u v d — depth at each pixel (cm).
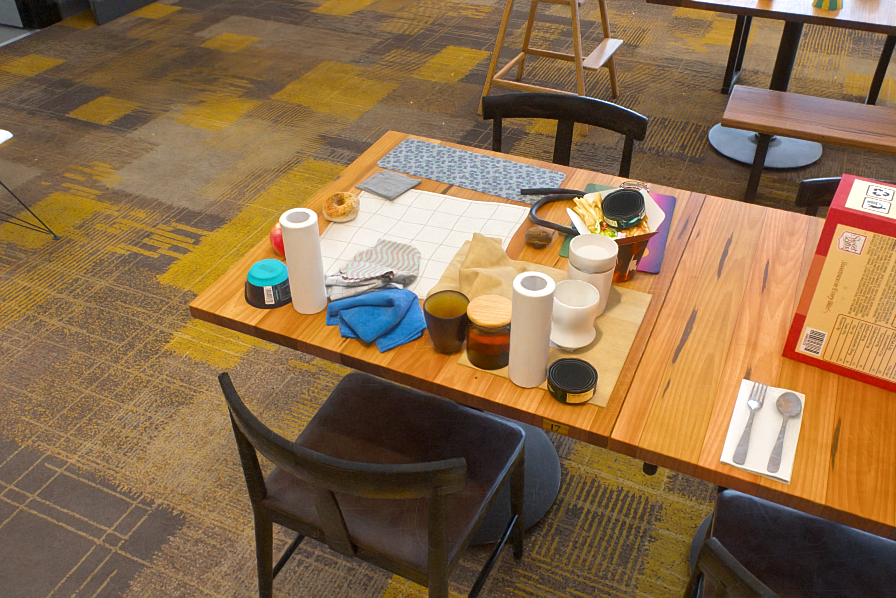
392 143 213.9
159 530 205.5
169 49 472.9
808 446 129.1
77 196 338.6
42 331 268.5
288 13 523.1
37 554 200.0
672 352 147.2
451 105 409.4
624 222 156.9
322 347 149.0
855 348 138.0
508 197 191.0
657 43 477.6
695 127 388.3
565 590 191.5
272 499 155.9
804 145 367.5
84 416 237.4
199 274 293.8
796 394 137.3
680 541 202.2
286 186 344.6
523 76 438.8
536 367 136.7
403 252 169.8
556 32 493.1
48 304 280.1
